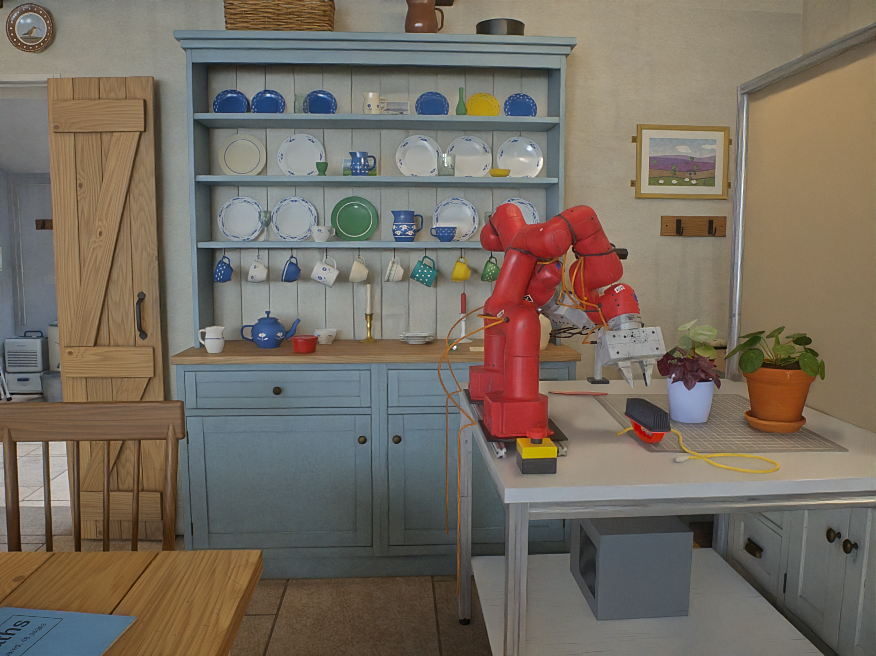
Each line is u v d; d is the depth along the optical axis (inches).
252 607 95.92
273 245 107.23
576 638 72.34
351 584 103.02
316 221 114.51
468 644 87.14
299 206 114.86
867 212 64.98
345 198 115.23
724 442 61.02
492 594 81.91
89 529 116.90
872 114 63.93
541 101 115.92
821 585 77.59
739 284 89.79
